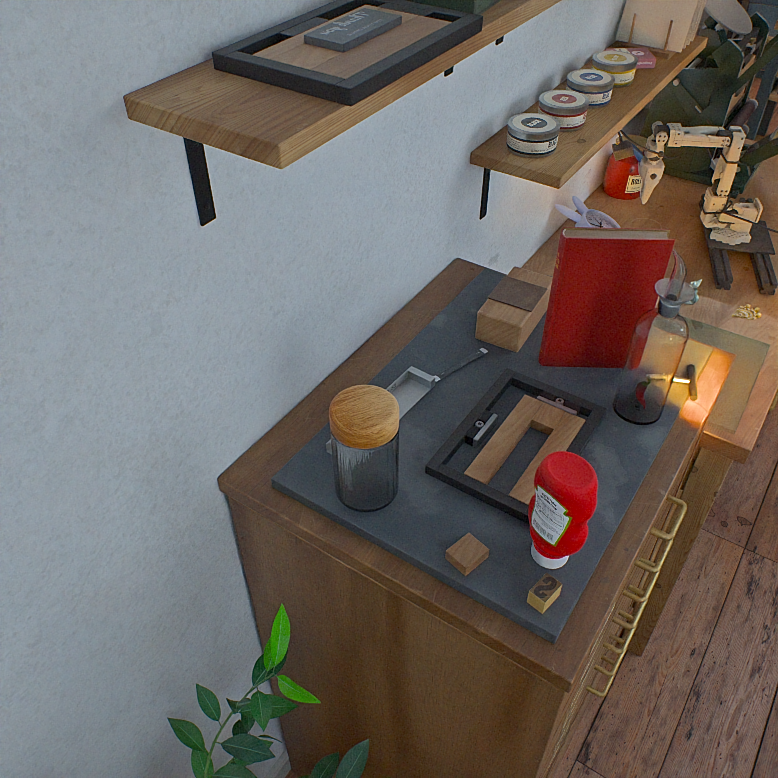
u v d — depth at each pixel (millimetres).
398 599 917
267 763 1593
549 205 1758
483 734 1003
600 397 1103
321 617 1084
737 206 1734
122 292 750
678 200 1976
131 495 881
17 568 772
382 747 1257
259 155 608
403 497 966
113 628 950
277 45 709
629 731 1752
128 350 787
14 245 629
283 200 911
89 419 778
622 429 1055
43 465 749
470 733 1025
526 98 1409
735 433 1353
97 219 690
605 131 1354
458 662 924
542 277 1234
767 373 1472
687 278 1712
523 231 1675
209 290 859
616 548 929
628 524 956
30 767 916
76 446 777
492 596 860
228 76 694
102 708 997
